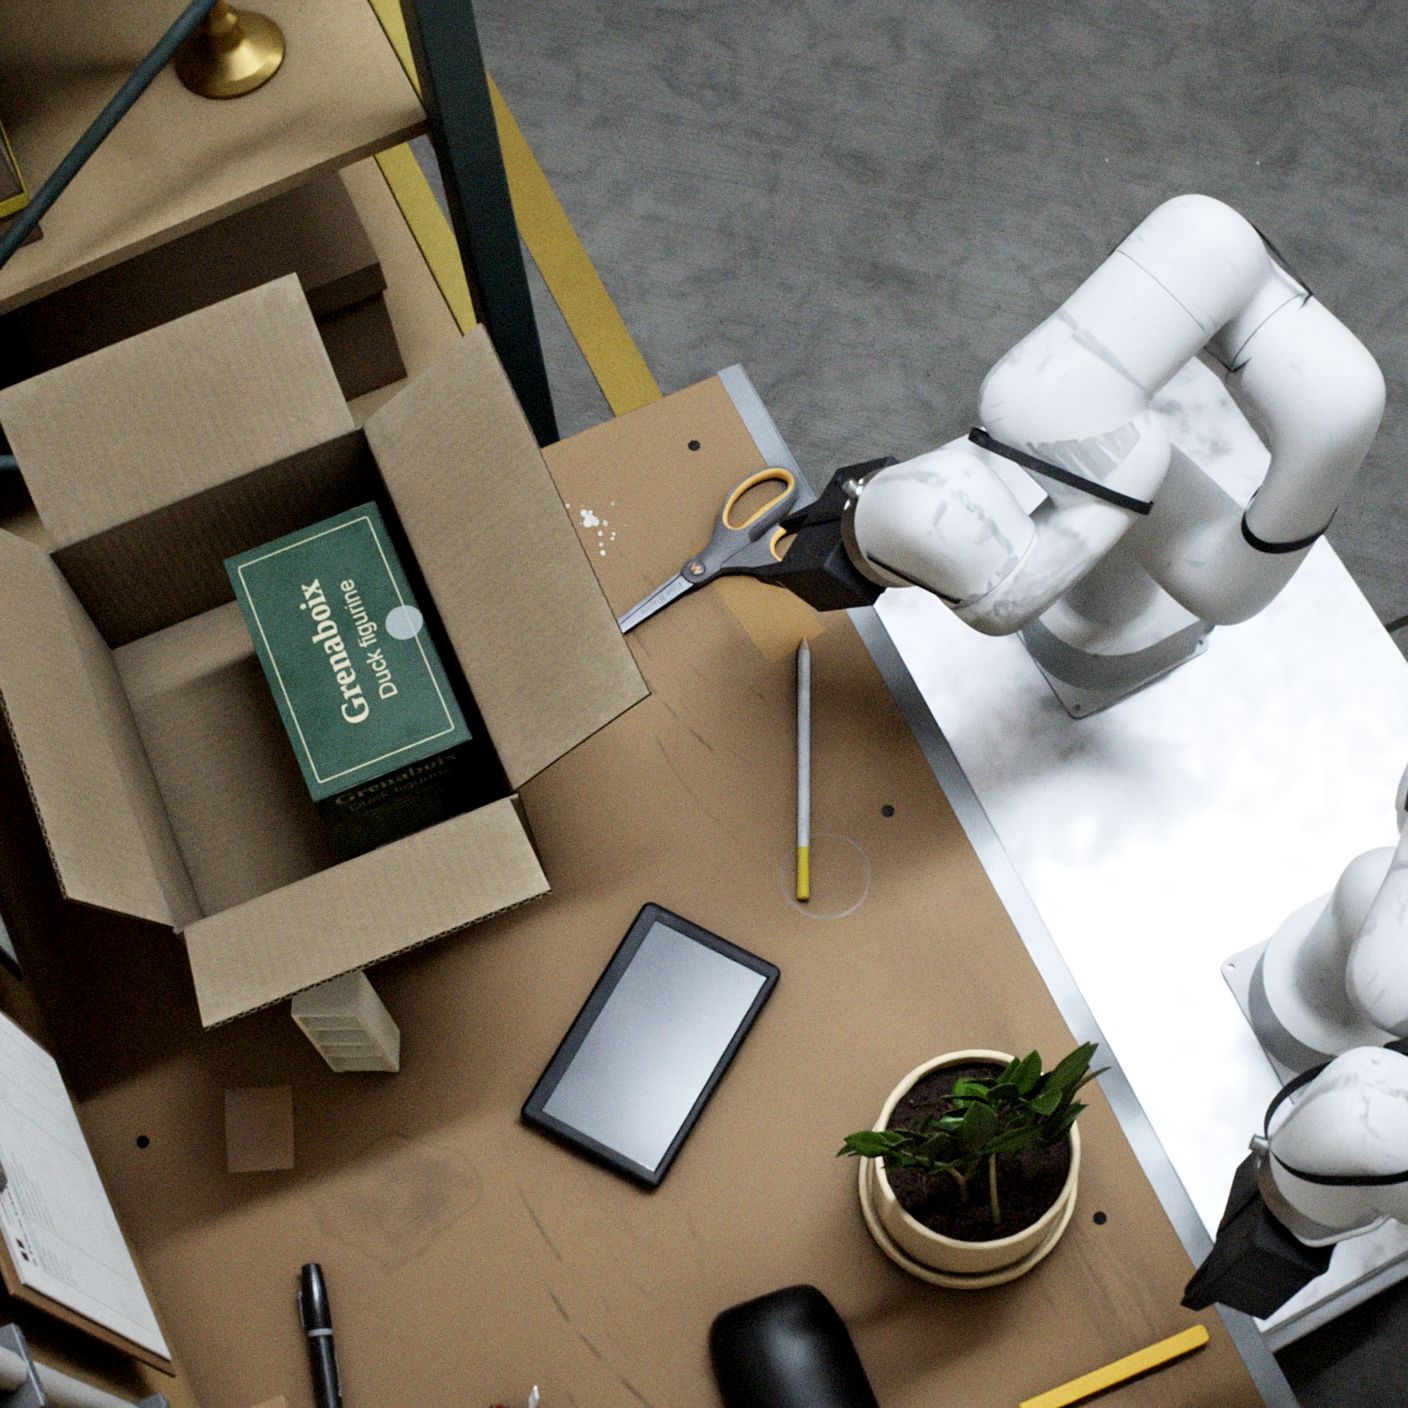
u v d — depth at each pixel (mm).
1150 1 3111
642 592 1825
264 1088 1695
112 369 1648
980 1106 1376
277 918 1540
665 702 1790
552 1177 1661
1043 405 1459
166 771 1786
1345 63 3059
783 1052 1686
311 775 1613
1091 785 1900
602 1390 1603
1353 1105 1229
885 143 3042
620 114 3080
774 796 1758
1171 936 1849
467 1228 1650
